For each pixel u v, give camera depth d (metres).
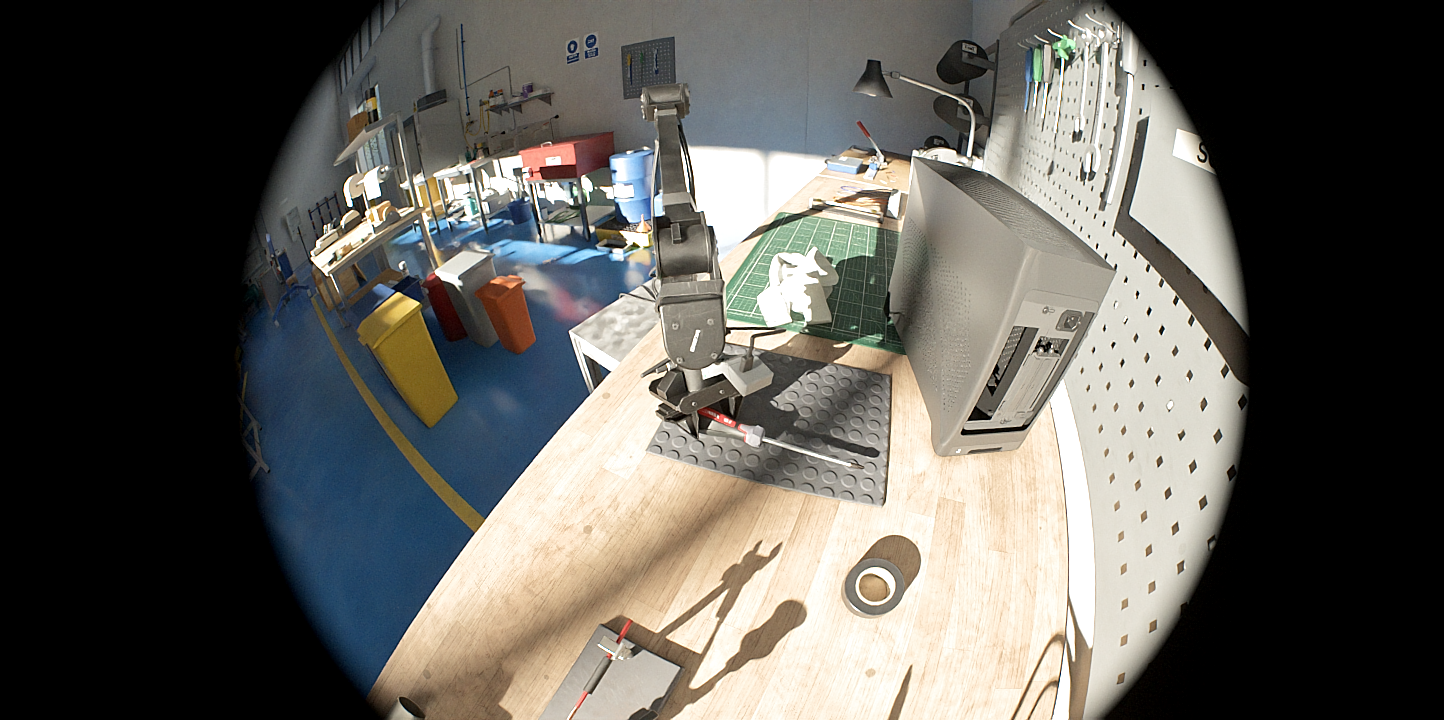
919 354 0.558
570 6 2.294
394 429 1.552
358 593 0.802
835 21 1.892
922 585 0.348
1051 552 0.342
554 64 2.786
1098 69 0.269
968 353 0.411
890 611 0.329
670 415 0.456
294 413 1.497
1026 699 0.203
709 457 0.489
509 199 3.902
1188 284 0.168
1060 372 0.384
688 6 2.120
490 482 1.397
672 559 0.386
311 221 5.428
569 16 2.376
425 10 2.416
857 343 0.665
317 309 2.856
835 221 1.108
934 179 0.465
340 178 6.042
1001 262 0.327
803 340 0.675
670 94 0.572
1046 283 0.293
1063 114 0.444
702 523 0.422
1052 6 0.342
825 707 0.254
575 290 2.580
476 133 3.703
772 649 0.308
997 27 0.970
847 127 2.411
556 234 3.448
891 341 0.669
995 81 0.991
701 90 2.611
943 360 0.477
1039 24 0.441
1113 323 0.322
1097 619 0.183
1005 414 0.444
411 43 2.878
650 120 0.592
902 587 0.334
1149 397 0.225
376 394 1.748
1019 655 0.251
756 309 0.742
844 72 2.141
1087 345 0.388
